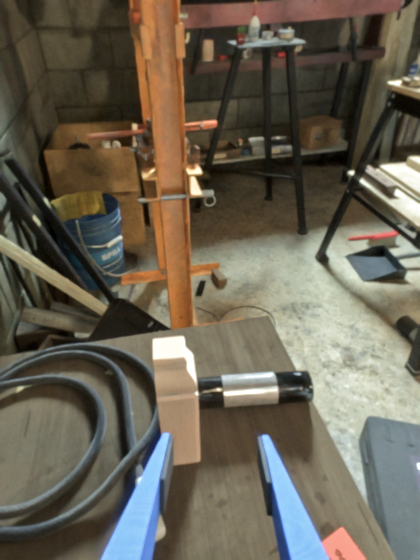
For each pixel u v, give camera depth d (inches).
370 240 79.68
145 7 36.51
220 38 99.02
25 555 10.87
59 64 95.89
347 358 57.03
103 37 94.46
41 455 13.00
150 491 5.72
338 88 104.75
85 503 11.40
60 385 15.20
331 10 83.49
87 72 97.76
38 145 75.24
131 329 43.84
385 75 107.47
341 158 123.01
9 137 57.30
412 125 114.26
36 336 46.94
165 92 40.67
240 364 15.79
